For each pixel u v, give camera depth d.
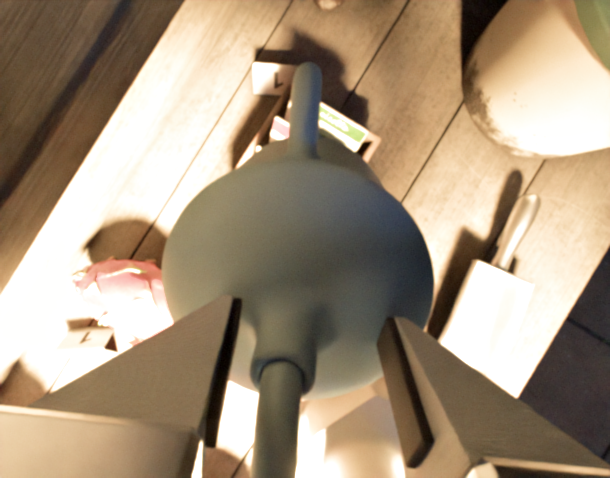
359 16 0.400
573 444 0.053
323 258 0.076
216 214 0.081
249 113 0.399
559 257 0.396
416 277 0.083
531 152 0.371
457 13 0.400
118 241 0.397
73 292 0.396
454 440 0.052
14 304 0.329
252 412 0.394
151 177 0.398
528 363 0.394
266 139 0.358
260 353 0.068
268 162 0.082
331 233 0.076
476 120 0.388
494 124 0.365
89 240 0.389
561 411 1.247
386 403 0.319
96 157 0.317
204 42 0.375
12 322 0.343
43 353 0.395
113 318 0.325
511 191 0.397
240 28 0.400
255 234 0.077
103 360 0.395
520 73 0.297
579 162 0.397
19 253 0.092
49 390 0.399
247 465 0.393
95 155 0.314
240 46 0.400
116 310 0.323
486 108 0.361
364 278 0.078
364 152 0.357
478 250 0.396
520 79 0.300
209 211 0.082
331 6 0.386
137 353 0.057
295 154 0.093
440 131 0.398
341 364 0.087
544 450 0.051
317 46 0.400
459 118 0.398
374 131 0.398
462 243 0.396
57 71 0.077
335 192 0.077
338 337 0.083
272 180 0.079
